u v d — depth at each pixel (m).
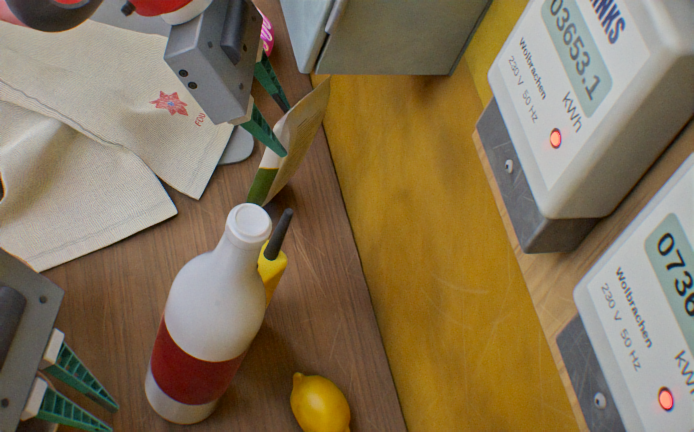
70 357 0.926
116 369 1.054
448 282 1.009
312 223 1.212
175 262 1.139
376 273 1.163
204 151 1.222
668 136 0.676
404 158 1.092
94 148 1.188
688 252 0.594
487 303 0.942
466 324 0.978
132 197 1.161
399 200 1.105
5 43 1.245
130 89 1.247
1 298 0.876
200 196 1.195
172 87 1.264
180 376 0.965
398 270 1.110
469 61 0.964
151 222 1.149
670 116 0.658
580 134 0.685
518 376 0.897
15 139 1.118
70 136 1.171
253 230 0.841
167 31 1.317
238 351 0.932
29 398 0.879
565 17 0.698
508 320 0.910
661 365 0.617
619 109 0.650
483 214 0.945
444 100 1.009
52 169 1.148
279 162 1.103
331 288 1.169
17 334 0.883
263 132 1.045
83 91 1.191
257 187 1.145
